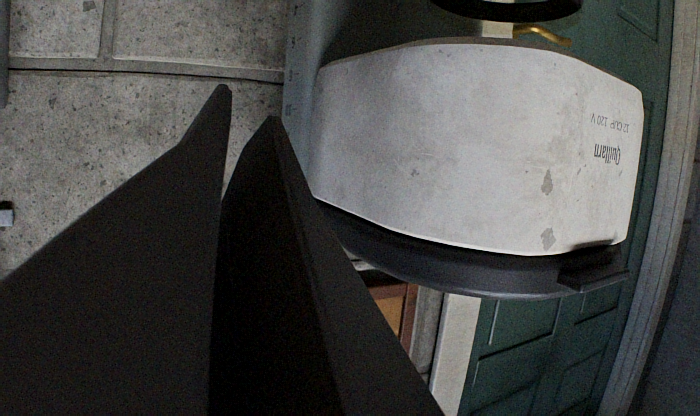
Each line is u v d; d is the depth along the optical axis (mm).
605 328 1043
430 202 184
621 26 798
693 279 1124
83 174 342
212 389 64
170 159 51
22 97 301
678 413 1132
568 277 177
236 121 402
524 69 158
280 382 52
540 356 883
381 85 203
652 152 980
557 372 949
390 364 54
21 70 297
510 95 160
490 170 169
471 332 612
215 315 72
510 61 159
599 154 178
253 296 65
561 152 164
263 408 53
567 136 163
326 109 263
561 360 943
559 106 159
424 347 596
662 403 1188
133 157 361
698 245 1108
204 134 61
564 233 175
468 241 177
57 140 324
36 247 332
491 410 839
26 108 305
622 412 1127
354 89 228
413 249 195
